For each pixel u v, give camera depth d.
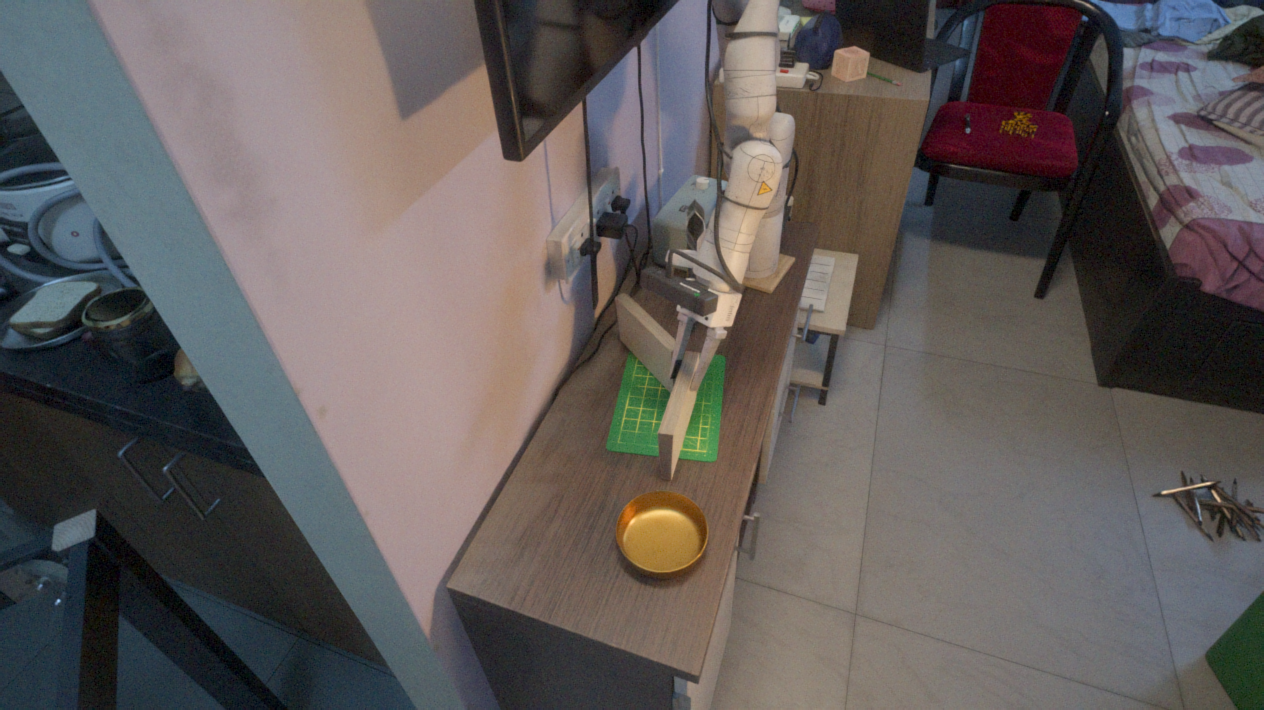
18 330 1.044
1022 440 1.791
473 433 0.946
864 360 2.056
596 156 1.185
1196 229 1.644
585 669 0.925
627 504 0.955
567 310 1.190
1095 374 1.951
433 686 1.070
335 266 0.632
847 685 1.362
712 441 1.073
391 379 0.745
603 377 1.203
